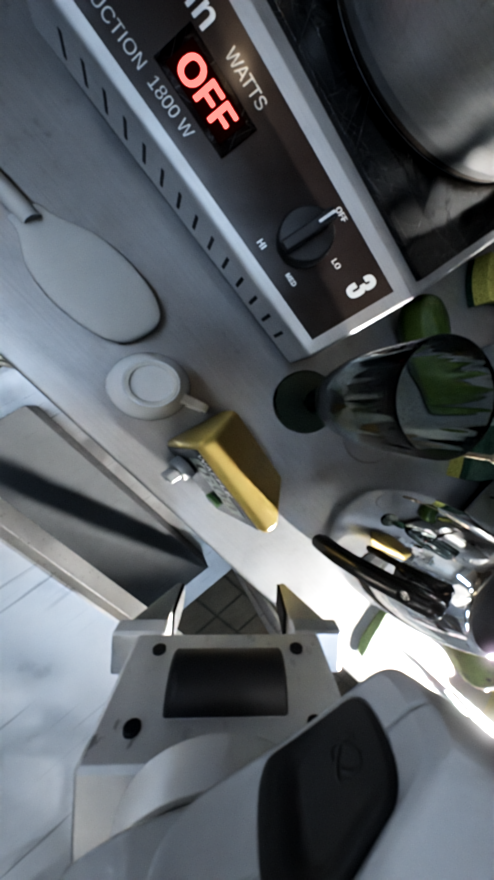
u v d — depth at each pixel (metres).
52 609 0.225
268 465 0.265
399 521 0.273
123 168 0.241
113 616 0.244
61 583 0.227
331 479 0.340
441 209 0.232
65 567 0.247
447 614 0.219
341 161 0.202
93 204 0.236
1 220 0.216
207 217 0.218
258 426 0.303
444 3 0.152
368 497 0.324
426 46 0.168
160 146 0.201
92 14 0.176
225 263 0.244
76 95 0.226
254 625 1.349
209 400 0.282
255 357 0.295
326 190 0.208
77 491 0.825
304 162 0.202
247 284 0.243
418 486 0.391
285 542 0.325
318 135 0.196
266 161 0.202
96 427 0.250
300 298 0.237
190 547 0.994
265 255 0.225
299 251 0.209
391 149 0.211
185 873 0.053
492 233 0.261
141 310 0.241
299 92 0.188
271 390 0.304
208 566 1.088
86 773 0.089
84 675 0.238
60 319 0.234
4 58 0.210
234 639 0.146
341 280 0.231
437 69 0.173
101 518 0.853
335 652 0.158
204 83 0.186
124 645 0.153
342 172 0.204
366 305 0.238
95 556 0.856
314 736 0.063
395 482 0.376
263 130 0.196
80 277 0.222
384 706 0.060
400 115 0.200
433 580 0.222
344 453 0.344
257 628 1.356
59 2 0.175
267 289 0.235
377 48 0.180
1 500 0.249
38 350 0.231
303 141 0.198
